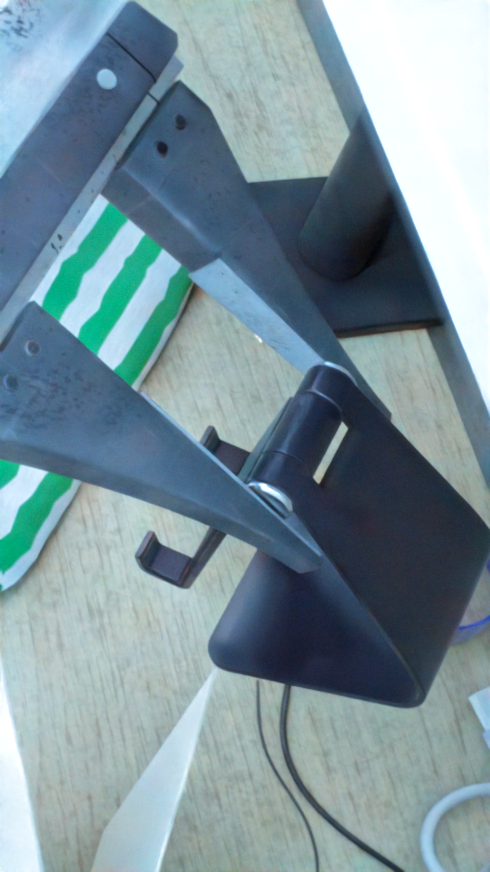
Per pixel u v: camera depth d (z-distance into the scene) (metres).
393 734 0.704
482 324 0.290
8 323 0.425
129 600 0.705
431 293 0.816
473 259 0.290
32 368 0.421
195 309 0.786
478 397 0.818
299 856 0.667
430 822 0.681
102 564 0.710
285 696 0.698
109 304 0.750
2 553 0.686
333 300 0.799
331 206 0.768
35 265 0.433
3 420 0.413
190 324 0.781
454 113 0.302
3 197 0.424
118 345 0.744
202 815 0.666
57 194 0.434
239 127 0.849
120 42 0.457
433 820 0.682
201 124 0.469
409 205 0.309
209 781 0.674
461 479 0.777
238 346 0.782
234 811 0.670
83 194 0.447
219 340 0.781
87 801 0.657
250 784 0.677
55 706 0.673
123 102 0.453
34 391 0.419
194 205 0.462
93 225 0.780
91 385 0.430
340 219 0.769
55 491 0.705
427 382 0.799
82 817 0.653
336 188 0.760
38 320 0.425
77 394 0.427
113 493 0.728
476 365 0.293
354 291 0.805
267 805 0.675
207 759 0.678
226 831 0.665
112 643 0.693
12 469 0.704
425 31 0.311
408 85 0.304
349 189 0.752
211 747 0.681
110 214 0.786
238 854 0.661
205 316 0.786
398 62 0.306
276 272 0.476
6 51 0.362
